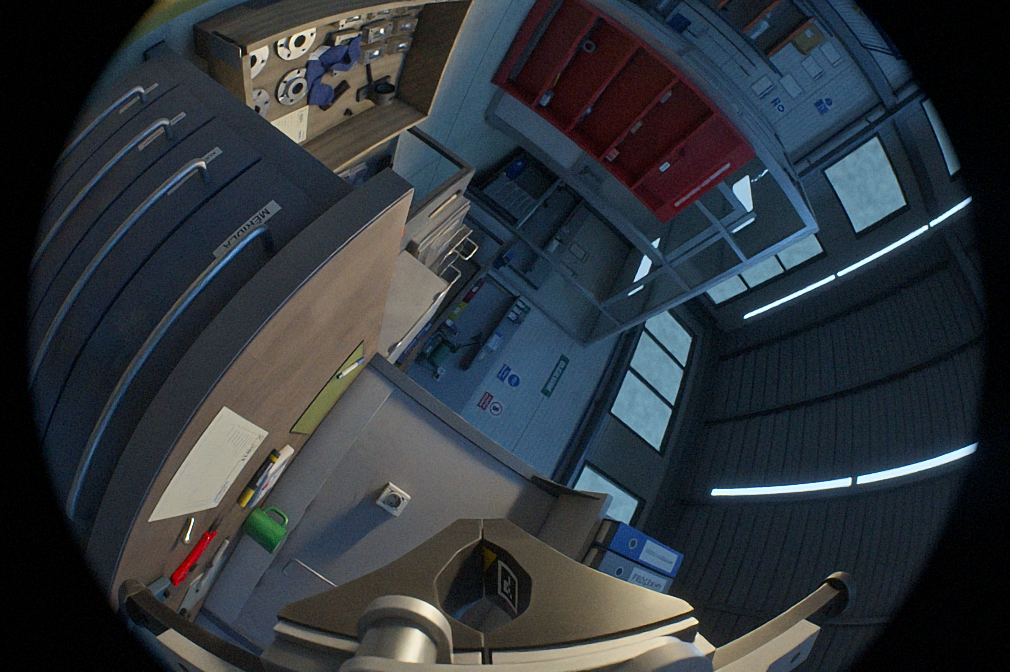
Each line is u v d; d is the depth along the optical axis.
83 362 0.133
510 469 0.959
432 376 3.450
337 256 0.272
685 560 3.367
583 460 3.652
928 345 1.623
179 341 0.202
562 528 0.836
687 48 2.011
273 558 0.594
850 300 3.222
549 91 2.041
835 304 3.503
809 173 2.719
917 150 1.269
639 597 0.055
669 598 0.051
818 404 3.043
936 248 1.664
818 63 1.757
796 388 3.578
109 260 0.169
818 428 2.851
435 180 2.888
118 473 0.120
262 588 0.543
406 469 0.833
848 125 2.010
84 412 0.123
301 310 0.274
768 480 3.141
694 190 1.967
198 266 0.226
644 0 2.130
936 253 1.662
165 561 0.180
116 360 0.160
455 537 0.097
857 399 2.491
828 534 1.899
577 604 0.056
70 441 0.100
